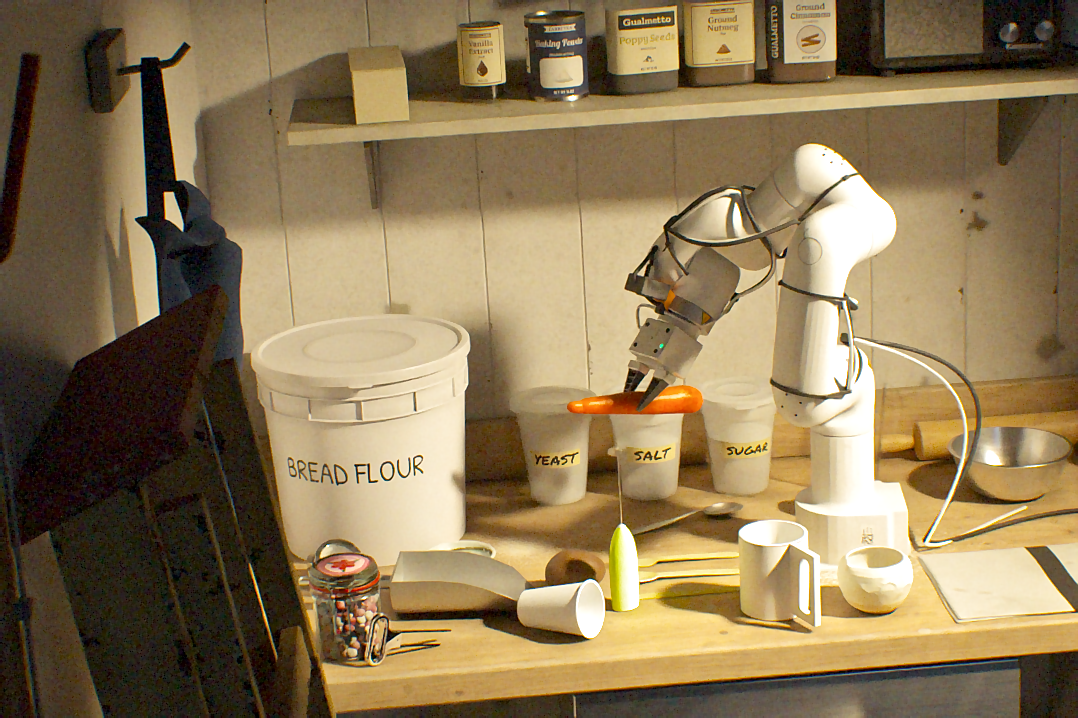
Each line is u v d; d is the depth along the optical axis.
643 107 2.667
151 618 1.372
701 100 2.694
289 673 1.647
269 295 2.954
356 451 2.678
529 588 2.607
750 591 2.505
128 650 1.376
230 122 2.881
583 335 3.007
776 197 2.570
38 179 1.588
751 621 2.505
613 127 2.924
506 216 2.949
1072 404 3.067
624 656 2.432
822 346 2.484
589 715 2.458
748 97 2.697
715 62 2.772
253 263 2.940
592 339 3.010
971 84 2.700
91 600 1.366
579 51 2.738
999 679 2.487
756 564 2.488
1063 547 2.668
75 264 1.730
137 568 1.363
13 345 1.444
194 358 1.471
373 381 2.640
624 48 2.734
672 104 2.677
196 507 1.356
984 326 3.050
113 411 1.445
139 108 2.220
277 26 2.849
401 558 2.619
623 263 2.981
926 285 3.026
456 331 2.814
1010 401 3.058
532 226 2.956
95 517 1.353
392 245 2.948
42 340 1.555
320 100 2.858
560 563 2.582
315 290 2.958
